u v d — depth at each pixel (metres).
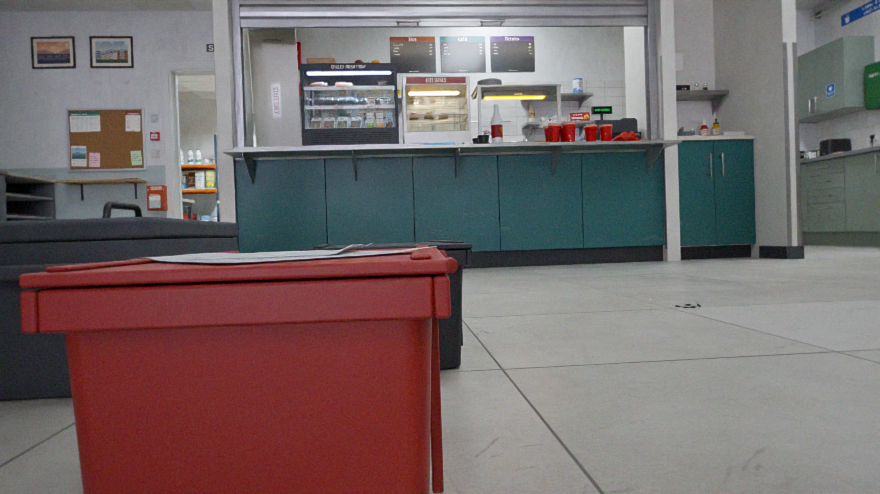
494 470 0.609
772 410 0.774
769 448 0.644
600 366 1.055
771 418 0.743
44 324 0.396
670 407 0.802
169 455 0.417
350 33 6.168
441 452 0.492
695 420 0.745
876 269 2.914
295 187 3.971
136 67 5.991
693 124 4.767
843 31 6.174
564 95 6.092
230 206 3.903
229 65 3.892
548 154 4.114
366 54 6.184
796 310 1.646
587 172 4.138
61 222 0.951
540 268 3.858
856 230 5.373
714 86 4.778
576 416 0.777
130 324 0.398
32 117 5.912
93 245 0.953
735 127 4.514
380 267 0.402
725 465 0.603
